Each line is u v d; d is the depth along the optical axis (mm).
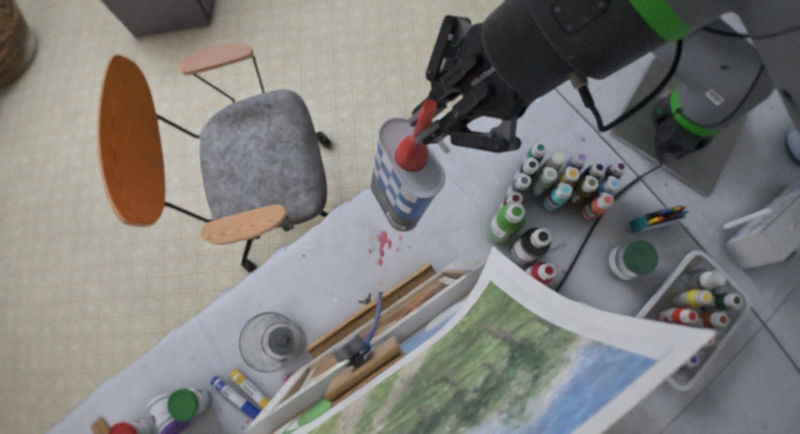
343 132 1735
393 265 874
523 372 208
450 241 884
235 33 1862
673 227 883
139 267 1617
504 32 280
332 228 895
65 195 1696
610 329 192
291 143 1219
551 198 841
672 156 861
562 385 174
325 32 1851
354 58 1816
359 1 1888
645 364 148
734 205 892
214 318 854
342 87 1784
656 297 790
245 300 862
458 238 885
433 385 257
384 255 879
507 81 297
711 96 745
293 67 1812
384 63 1807
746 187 901
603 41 238
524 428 162
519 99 315
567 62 259
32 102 1814
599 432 131
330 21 1864
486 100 335
